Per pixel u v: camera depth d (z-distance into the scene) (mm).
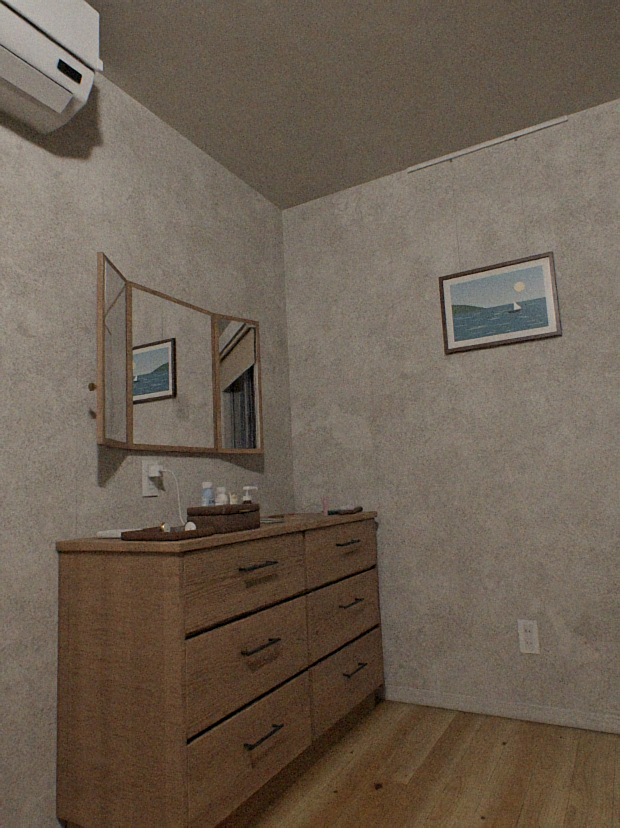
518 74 1957
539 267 2186
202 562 1395
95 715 1412
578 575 2032
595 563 2009
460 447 2283
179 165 2165
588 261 2110
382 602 2386
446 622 2247
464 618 2214
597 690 1971
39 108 1519
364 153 2378
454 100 2074
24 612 1436
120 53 1777
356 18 1688
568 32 1782
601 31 1784
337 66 1878
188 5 1614
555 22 1740
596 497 2026
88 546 1465
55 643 1501
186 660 1313
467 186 2367
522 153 2267
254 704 1519
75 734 1440
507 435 2197
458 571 2242
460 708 2185
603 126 2127
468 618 2207
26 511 1469
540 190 2219
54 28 1419
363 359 2533
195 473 2058
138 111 1998
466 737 1954
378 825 1475
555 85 2021
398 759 1823
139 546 1377
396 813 1525
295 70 1886
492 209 2306
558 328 2122
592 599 2003
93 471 1667
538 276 2184
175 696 1293
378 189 2573
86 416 1666
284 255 2798
